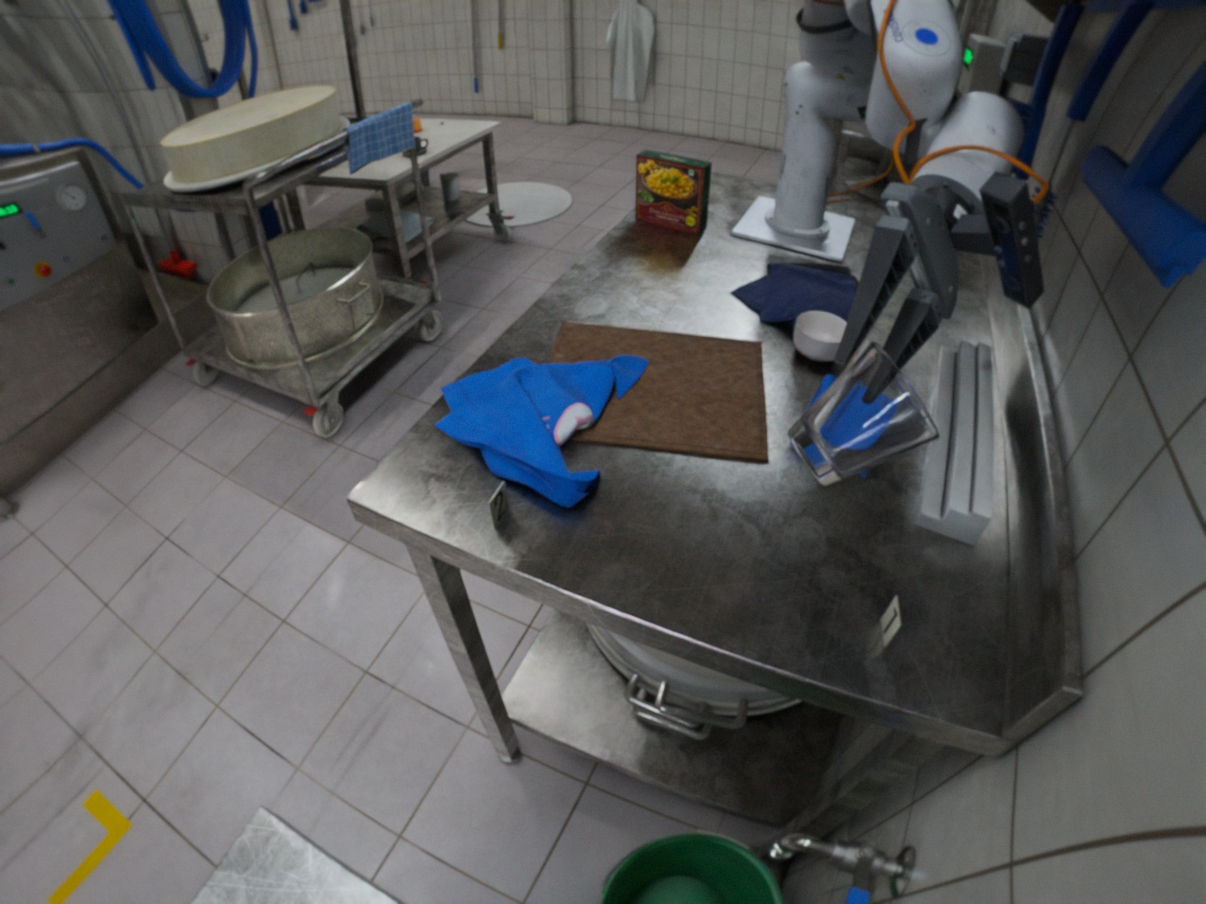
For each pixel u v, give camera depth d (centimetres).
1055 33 61.2
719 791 103.7
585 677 121.5
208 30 535.9
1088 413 49.3
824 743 109.1
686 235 107.6
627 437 69.6
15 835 106.7
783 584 55.9
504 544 59.7
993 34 128.7
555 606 58.5
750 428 70.5
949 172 42.3
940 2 40.8
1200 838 24.5
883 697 47.1
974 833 43.7
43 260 170.5
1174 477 33.0
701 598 55.1
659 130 446.0
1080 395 52.1
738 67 386.9
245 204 139.8
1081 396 51.8
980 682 47.0
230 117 162.5
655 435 69.8
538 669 122.9
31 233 164.6
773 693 107.6
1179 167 40.2
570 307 90.1
